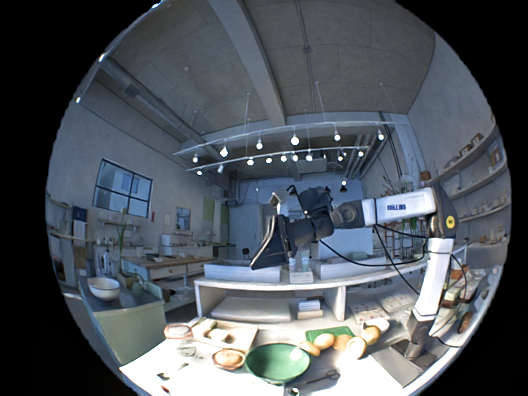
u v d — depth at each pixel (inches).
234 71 86.88
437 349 5.40
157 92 86.33
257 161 233.09
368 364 10.22
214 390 7.30
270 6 37.61
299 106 126.79
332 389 7.76
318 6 35.23
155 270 52.73
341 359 12.68
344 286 24.00
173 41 47.11
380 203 12.50
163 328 21.53
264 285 24.55
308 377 10.41
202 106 117.06
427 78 58.60
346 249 36.97
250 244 264.51
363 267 27.13
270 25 52.48
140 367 5.52
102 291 11.92
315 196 15.39
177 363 9.86
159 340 19.02
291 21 49.37
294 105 125.69
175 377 7.21
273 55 76.12
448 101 47.73
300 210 260.44
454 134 55.20
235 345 15.64
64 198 30.93
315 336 19.06
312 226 14.81
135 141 104.94
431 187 10.08
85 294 8.92
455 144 57.24
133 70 52.43
